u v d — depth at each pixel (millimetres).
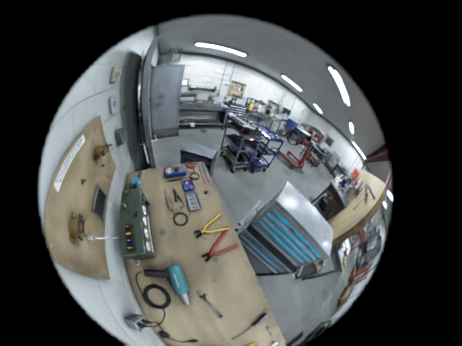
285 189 668
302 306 767
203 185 803
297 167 3271
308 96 2360
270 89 3096
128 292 268
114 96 304
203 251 539
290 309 790
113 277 234
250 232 830
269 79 2668
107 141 401
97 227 252
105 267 204
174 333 194
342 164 3629
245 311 349
